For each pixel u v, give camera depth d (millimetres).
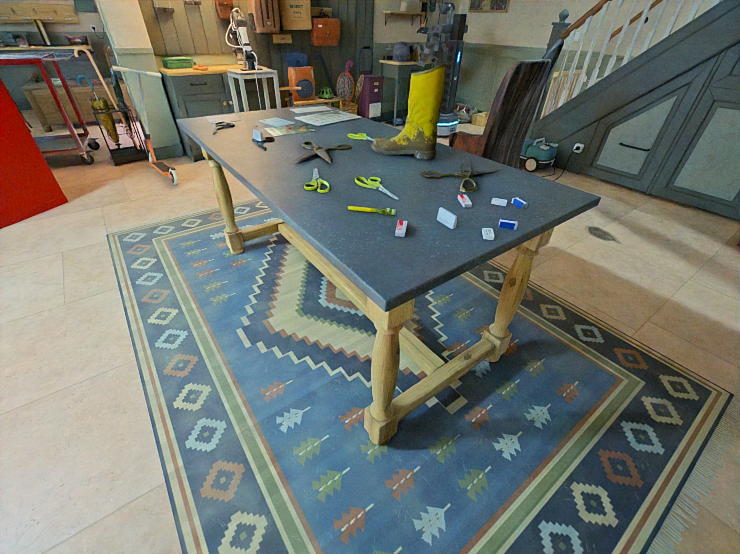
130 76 3092
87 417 1262
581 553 961
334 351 1528
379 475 1115
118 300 1781
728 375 1471
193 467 1124
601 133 3150
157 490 1072
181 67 3199
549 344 1587
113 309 1726
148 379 1392
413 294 676
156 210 2613
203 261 2071
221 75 3267
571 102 3260
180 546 960
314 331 1624
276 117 1798
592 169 3311
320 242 798
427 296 1848
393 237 823
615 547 973
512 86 2282
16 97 5079
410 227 865
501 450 1188
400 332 1460
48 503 1038
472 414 1295
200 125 1636
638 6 3452
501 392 1375
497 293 1880
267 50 3727
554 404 1336
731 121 2480
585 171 3367
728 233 2496
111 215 2534
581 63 4004
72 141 3456
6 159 2294
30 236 2274
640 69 2780
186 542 963
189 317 1683
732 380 1451
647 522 1024
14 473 1104
